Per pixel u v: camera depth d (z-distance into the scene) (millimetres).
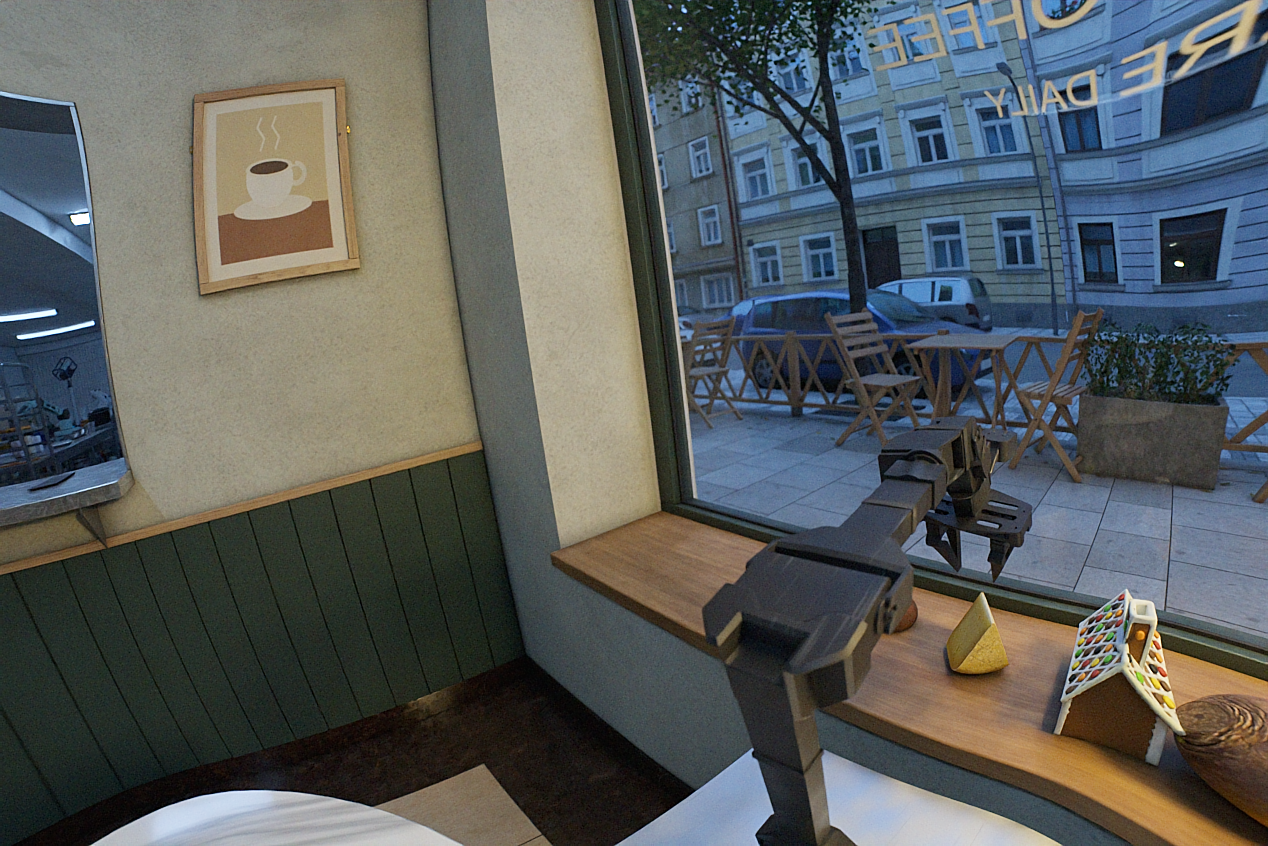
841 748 749
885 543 340
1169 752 414
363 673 1462
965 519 549
